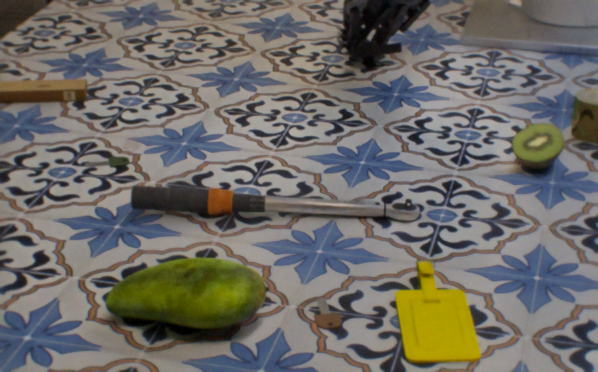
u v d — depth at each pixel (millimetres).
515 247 1290
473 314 1175
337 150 1502
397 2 1698
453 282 1227
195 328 1151
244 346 1125
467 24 1872
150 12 1961
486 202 1381
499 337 1140
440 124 1573
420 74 1726
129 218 1344
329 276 1236
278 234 1313
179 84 1690
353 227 1328
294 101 1638
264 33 1875
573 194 1399
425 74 1727
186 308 1113
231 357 1110
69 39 1848
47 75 1718
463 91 1671
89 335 1140
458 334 1135
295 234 1313
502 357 1111
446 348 1116
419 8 1733
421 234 1314
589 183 1424
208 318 1113
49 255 1272
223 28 1894
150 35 1865
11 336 1139
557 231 1321
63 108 1615
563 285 1222
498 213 1358
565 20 1862
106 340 1133
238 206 1338
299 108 1617
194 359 1107
